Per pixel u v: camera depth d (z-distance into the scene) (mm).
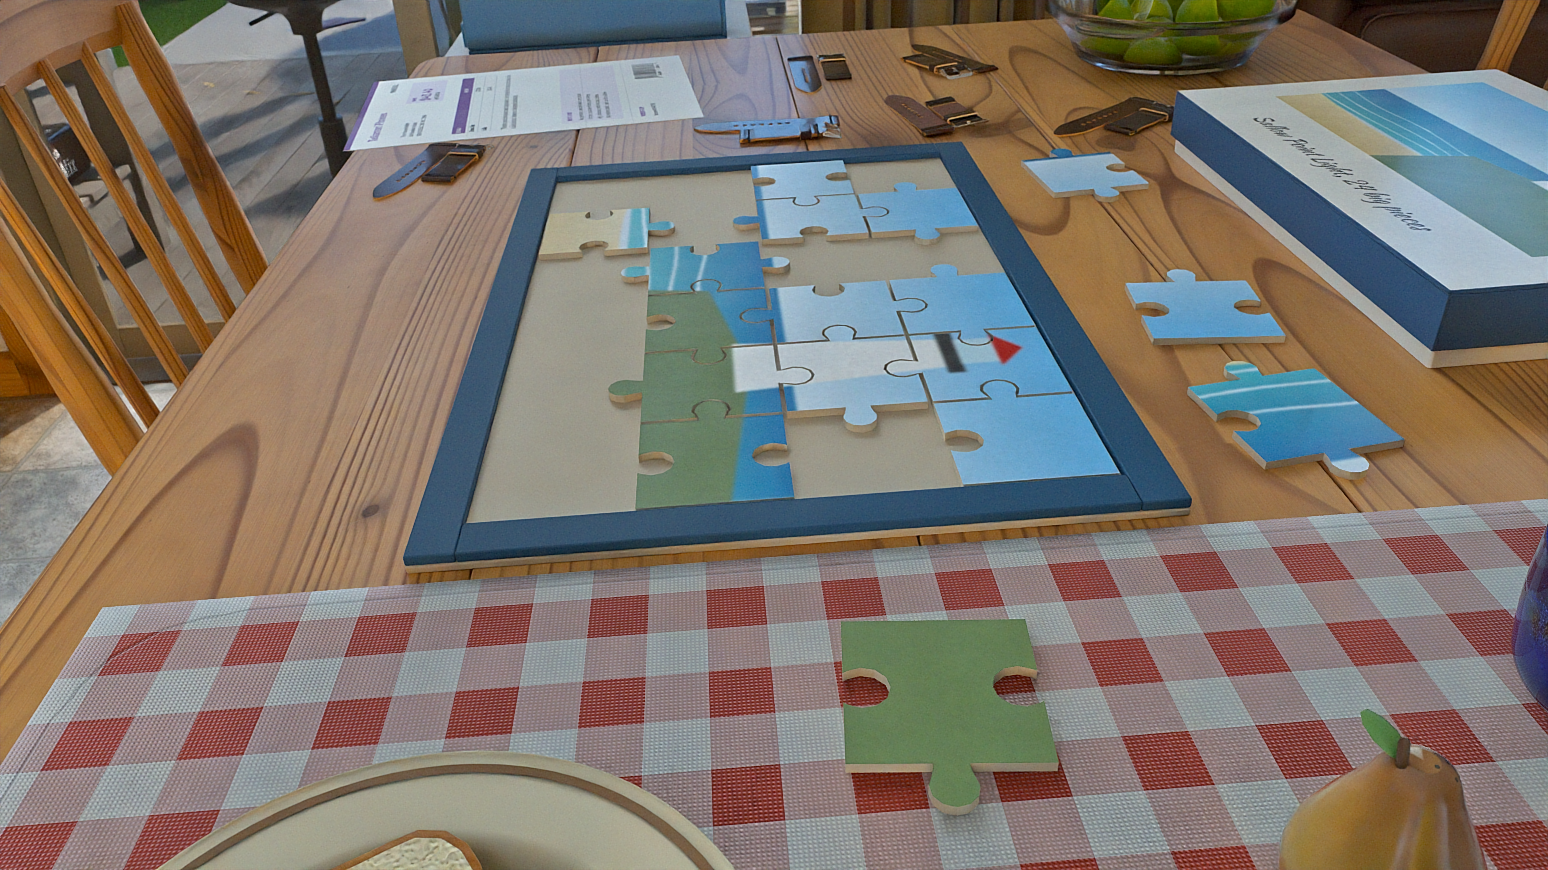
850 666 404
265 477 532
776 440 525
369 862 317
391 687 411
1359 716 380
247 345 647
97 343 814
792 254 711
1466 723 375
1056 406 540
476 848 333
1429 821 280
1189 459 512
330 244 768
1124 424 522
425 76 1122
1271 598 430
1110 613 427
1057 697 393
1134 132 886
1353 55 1044
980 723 379
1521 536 455
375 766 353
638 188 822
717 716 392
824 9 1825
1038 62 1070
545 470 520
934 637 414
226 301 1032
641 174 839
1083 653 410
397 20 1901
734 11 1459
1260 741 373
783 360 589
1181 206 760
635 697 401
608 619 436
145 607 454
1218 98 809
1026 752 367
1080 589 439
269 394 598
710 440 527
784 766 372
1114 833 345
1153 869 334
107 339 819
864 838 347
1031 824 349
